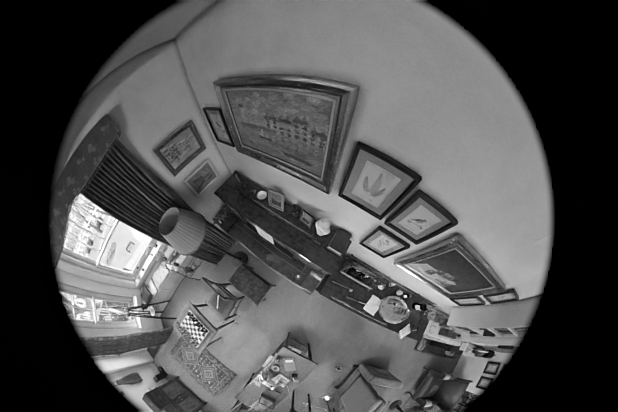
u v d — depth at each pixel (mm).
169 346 1411
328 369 1529
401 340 1659
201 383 1134
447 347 1023
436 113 237
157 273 1699
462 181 314
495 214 243
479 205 298
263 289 1731
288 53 307
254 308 2029
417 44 103
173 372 1089
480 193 271
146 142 615
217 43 289
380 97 318
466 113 160
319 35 209
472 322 534
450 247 516
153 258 1694
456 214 416
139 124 477
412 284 1192
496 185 195
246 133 847
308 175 846
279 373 1047
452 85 134
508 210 177
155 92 429
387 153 475
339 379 1410
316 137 602
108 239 864
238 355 1604
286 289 2193
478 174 243
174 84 513
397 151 439
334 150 583
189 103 745
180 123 798
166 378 920
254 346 1716
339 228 1161
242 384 1301
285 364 1104
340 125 463
